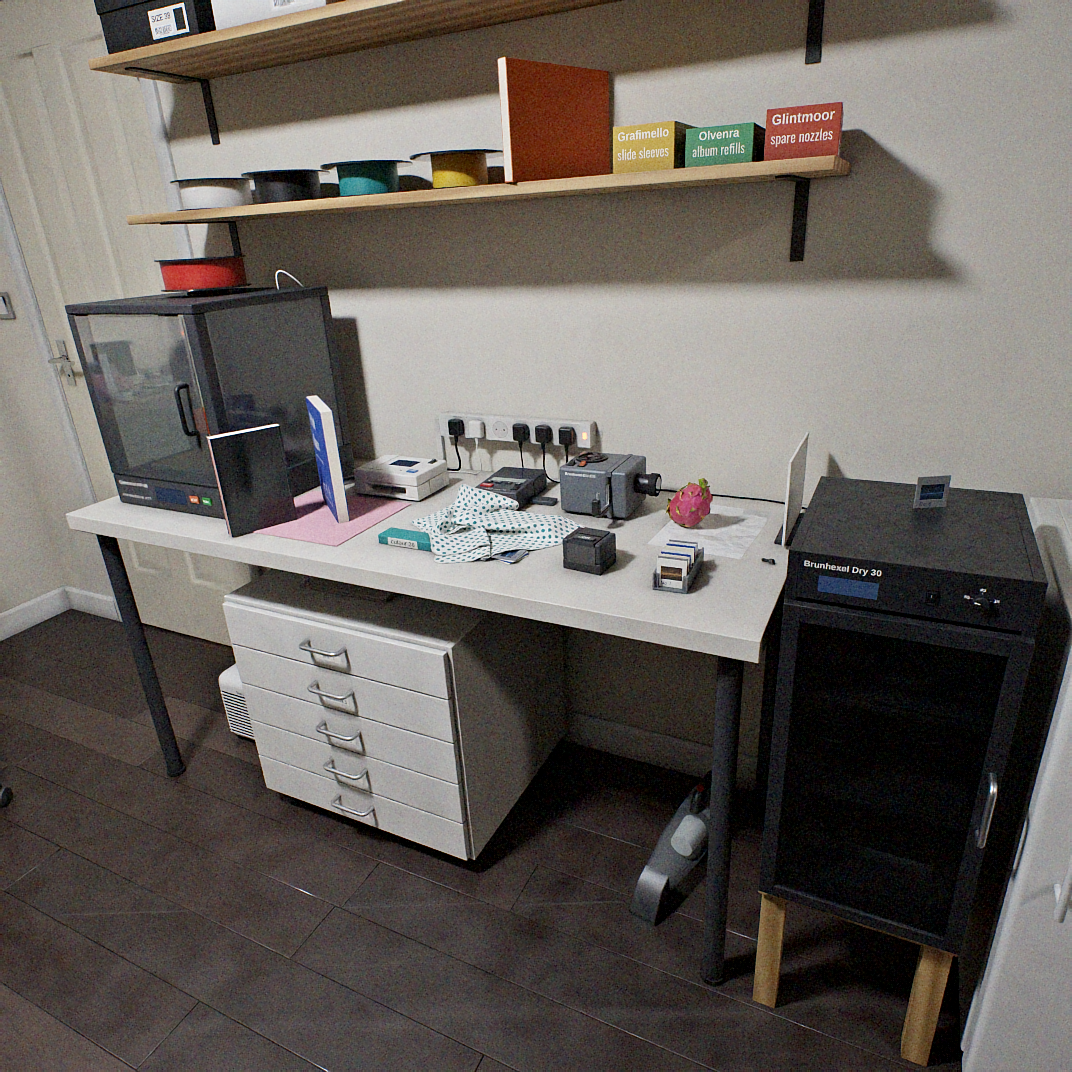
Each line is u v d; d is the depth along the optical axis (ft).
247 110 5.953
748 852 5.592
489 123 5.132
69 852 5.943
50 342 8.180
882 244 4.371
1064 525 3.997
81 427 8.506
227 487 4.956
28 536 9.455
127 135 6.606
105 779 6.742
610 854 5.642
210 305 4.905
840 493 3.968
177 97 6.208
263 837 5.985
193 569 8.631
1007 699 3.100
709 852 4.278
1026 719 3.633
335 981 4.797
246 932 5.167
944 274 4.290
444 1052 4.342
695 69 4.462
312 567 4.700
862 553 3.262
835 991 4.563
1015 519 3.524
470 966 4.843
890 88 4.083
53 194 7.317
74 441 8.607
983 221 4.119
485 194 4.480
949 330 4.382
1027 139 3.908
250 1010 4.640
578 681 6.633
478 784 5.337
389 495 5.651
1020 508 3.646
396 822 5.607
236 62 5.489
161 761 6.939
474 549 4.649
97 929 5.253
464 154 4.733
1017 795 3.586
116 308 5.094
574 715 6.758
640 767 6.525
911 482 4.786
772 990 4.433
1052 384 4.257
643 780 6.371
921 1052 4.109
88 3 6.263
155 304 4.927
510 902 5.286
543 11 4.624
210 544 5.073
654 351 5.213
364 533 5.037
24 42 6.737
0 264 8.052
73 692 8.105
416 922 5.173
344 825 6.062
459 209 5.465
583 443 5.595
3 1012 4.712
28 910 5.436
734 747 3.942
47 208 7.429
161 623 9.282
